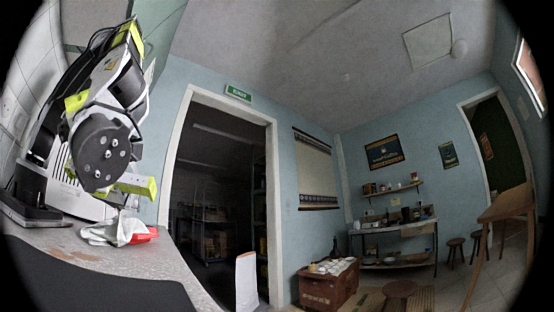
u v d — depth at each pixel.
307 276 1.155
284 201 1.620
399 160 1.919
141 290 0.069
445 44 0.726
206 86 1.377
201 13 0.851
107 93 0.085
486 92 0.669
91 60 0.125
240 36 1.136
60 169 0.164
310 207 1.840
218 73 1.520
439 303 0.421
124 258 0.123
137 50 0.161
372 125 2.385
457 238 0.898
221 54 1.301
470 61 0.676
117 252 0.132
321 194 2.086
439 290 0.570
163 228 0.578
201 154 3.611
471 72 0.806
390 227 1.441
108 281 0.056
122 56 0.089
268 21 1.010
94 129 0.069
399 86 1.577
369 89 1.733
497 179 0.931
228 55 1.324
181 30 0.955
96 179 0.081
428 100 1.589
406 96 1.724
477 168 0.893
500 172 0.817
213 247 2.638
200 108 2.066
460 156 1.144
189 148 3.267
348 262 1.304
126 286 0.064
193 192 4.704
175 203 4.206
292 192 1.736
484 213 0.337
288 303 1.230
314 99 2.003
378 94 1.795
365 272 1.732
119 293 0.050
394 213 1.827
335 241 1.522
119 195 0.154
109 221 0.168
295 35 1.145
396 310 0.658
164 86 1.080
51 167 0.136
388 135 2.133
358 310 0.875
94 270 0.057
